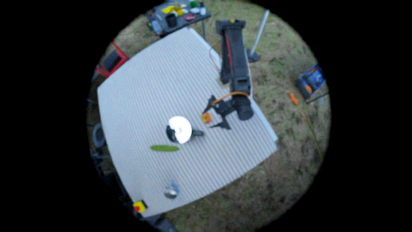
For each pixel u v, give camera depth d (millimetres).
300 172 1213
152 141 669
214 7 1938
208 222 1162
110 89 771
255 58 1539
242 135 651
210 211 1197
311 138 1300
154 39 1788
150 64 785
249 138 646
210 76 733
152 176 625
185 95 715
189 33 831
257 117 667
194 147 651
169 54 792
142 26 1950
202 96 708
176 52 791
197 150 647
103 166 1361
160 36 1751
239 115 419
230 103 475
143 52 821
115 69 1455
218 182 605
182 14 904
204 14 874
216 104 407
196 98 707
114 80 787
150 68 776
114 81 784
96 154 1324
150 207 579
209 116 628
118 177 991
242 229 1104
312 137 1291
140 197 595
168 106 707
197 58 768
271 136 643
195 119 682
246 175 1279
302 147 1289
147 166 639
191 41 808
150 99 724
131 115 710
